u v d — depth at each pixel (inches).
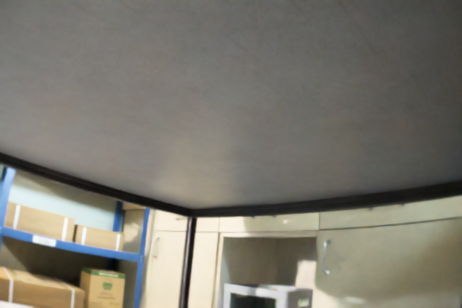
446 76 12.81
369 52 12.39
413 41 11.16
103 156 30.44
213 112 19.37
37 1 10.57
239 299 64.38
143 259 78.27
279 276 75.82
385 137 20.24
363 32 11.30
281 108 18.08
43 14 11.37
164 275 73.66
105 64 15.08
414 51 11.72
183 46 13.46
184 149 26.21
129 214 93.49
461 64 11.72
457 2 8.59
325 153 24.18
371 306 39.81
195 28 12.27
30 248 72.63
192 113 19.74
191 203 50.28
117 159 30.92
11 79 16.70
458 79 12.80
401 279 38.23
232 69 14.87
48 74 16.13
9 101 19.74
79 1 10.78
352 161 25.35
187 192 42.43
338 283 44.79
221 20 11.72
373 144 21.59
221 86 16.43
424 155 22.54
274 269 76.00
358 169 27.18
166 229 78.46
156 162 30.52
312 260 71.18
